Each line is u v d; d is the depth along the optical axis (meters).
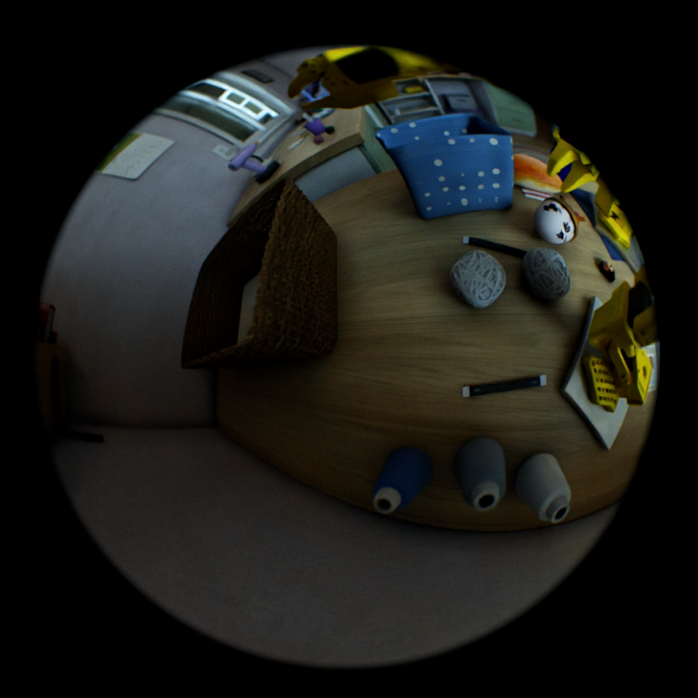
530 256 0.129
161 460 0.230
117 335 0.264
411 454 0.192
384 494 0.137
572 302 0.118
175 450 0.294
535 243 0.146
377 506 0.137
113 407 0.242
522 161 0.090
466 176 0.138
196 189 0.375
